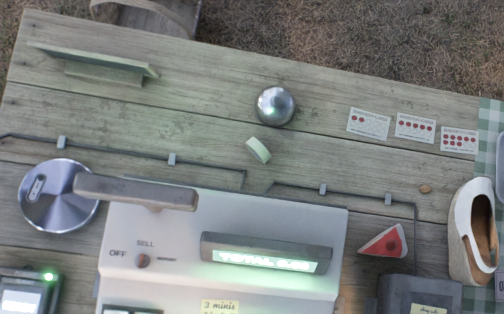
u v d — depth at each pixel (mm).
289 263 906
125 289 903
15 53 1078
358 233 1193
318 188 1180
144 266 880
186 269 899
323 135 1213
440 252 1233
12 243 1027
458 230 1175
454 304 1093
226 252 872
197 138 1140
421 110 1273
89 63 1090
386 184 1225
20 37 1084
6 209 1033
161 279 902
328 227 967
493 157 1299
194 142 1137
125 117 1111
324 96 1221
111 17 1799
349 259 1180
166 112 1132
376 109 1246
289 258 890
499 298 1236
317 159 1196
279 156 1176
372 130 1235
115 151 1091
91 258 1057
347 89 1236
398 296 1067
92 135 1091
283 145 1182
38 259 1034
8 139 1052
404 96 1267
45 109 1076
